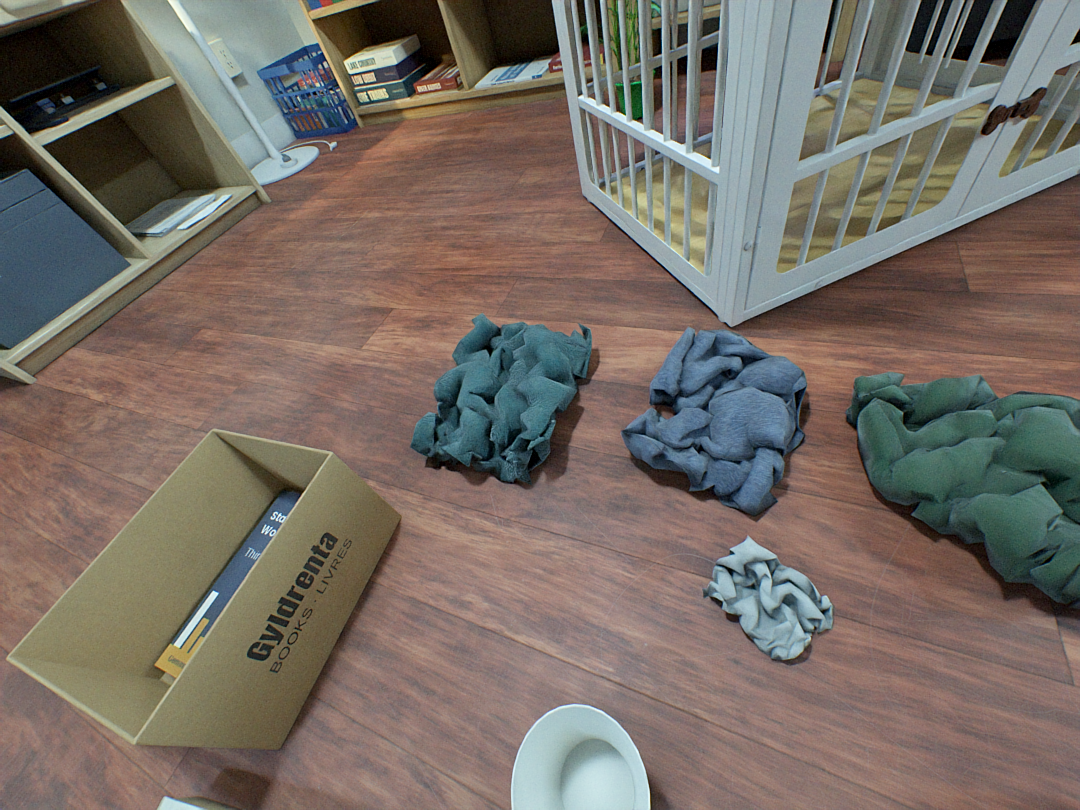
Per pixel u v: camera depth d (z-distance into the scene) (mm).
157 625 533
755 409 539
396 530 606
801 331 662
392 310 963
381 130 1875
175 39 1663
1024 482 420
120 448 873
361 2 1582
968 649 393
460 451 587
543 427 568
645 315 764
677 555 499
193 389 947
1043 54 538
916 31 1036
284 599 454
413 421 732
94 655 481
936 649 397
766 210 555
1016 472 423
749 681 413
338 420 777
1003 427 456
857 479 507
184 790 466
